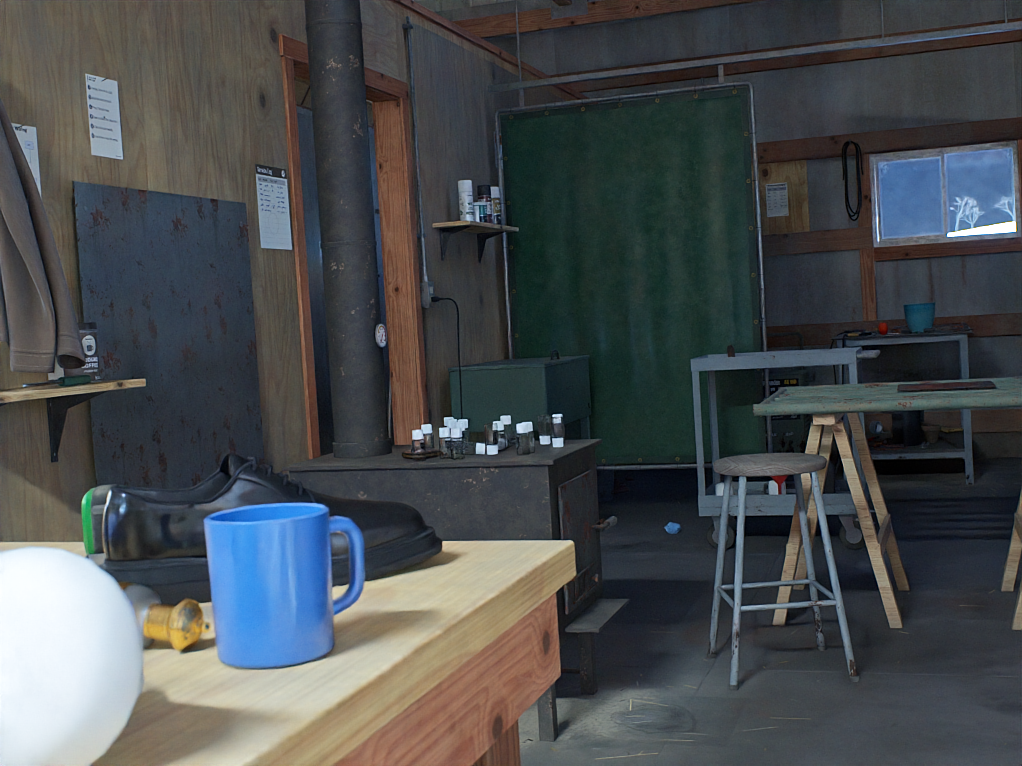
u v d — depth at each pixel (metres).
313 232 7.938
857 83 8.345
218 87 4.084
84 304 3.353
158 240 3.685
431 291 5.607
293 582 0.824
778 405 4.108
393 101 5.470
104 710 0.621
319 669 0.817
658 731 3.286
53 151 3.303
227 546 0.821
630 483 8.058
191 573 1.038
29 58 3.228
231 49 4.170
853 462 4.166
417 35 5.697
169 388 3.707
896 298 8.361
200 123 3.975
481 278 6.361
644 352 6.338
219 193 4.064
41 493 3.204
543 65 8.995
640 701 3.549
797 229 8.491
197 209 3.887
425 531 1.142
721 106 6.140
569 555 1.210
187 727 0.711
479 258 6.328
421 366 5.540
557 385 5.774
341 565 1.078
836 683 3.600
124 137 3.597
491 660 1.030
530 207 6.474
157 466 3.634
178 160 3.850
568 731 3.331
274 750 0.673
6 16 3.153
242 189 4.200
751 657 3.921
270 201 4.370
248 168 4.243
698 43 8.648
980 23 8.050
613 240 6.347
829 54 8.349
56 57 3.328
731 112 6.127
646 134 6.264
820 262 8.497
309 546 0.831
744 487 3.640
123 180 3.584
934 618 4.250
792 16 8.444
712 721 3.339
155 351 3.648
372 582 1.085
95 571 0.649
